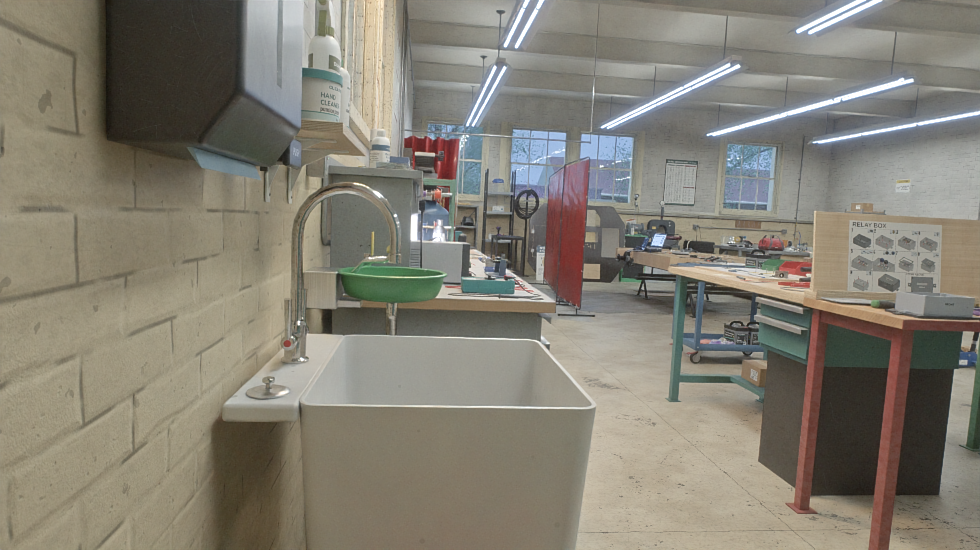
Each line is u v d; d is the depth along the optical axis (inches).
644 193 510.56
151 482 28.45
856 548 89.01
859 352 104.11
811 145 523.34
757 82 406.58
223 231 37.27
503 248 501.40
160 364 28.92
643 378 181.78
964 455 130.03
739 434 136.18
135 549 27.07
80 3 21.17
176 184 29.95
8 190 17.89
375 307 75.38
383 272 71.03
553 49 323.08
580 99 492.25
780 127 518.60
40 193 19.39
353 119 88.91
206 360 35.18
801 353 104.61
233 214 39.10
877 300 88.26
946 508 103.83
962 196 395.64
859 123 492.68
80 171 21.58
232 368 40.17
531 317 78.95
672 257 320.56
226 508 40.07
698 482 109.34
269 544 52.65
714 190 517.30
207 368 35.40
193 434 33.59
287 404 36.93
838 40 310.51
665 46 329.78
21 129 18.36
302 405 37.33
